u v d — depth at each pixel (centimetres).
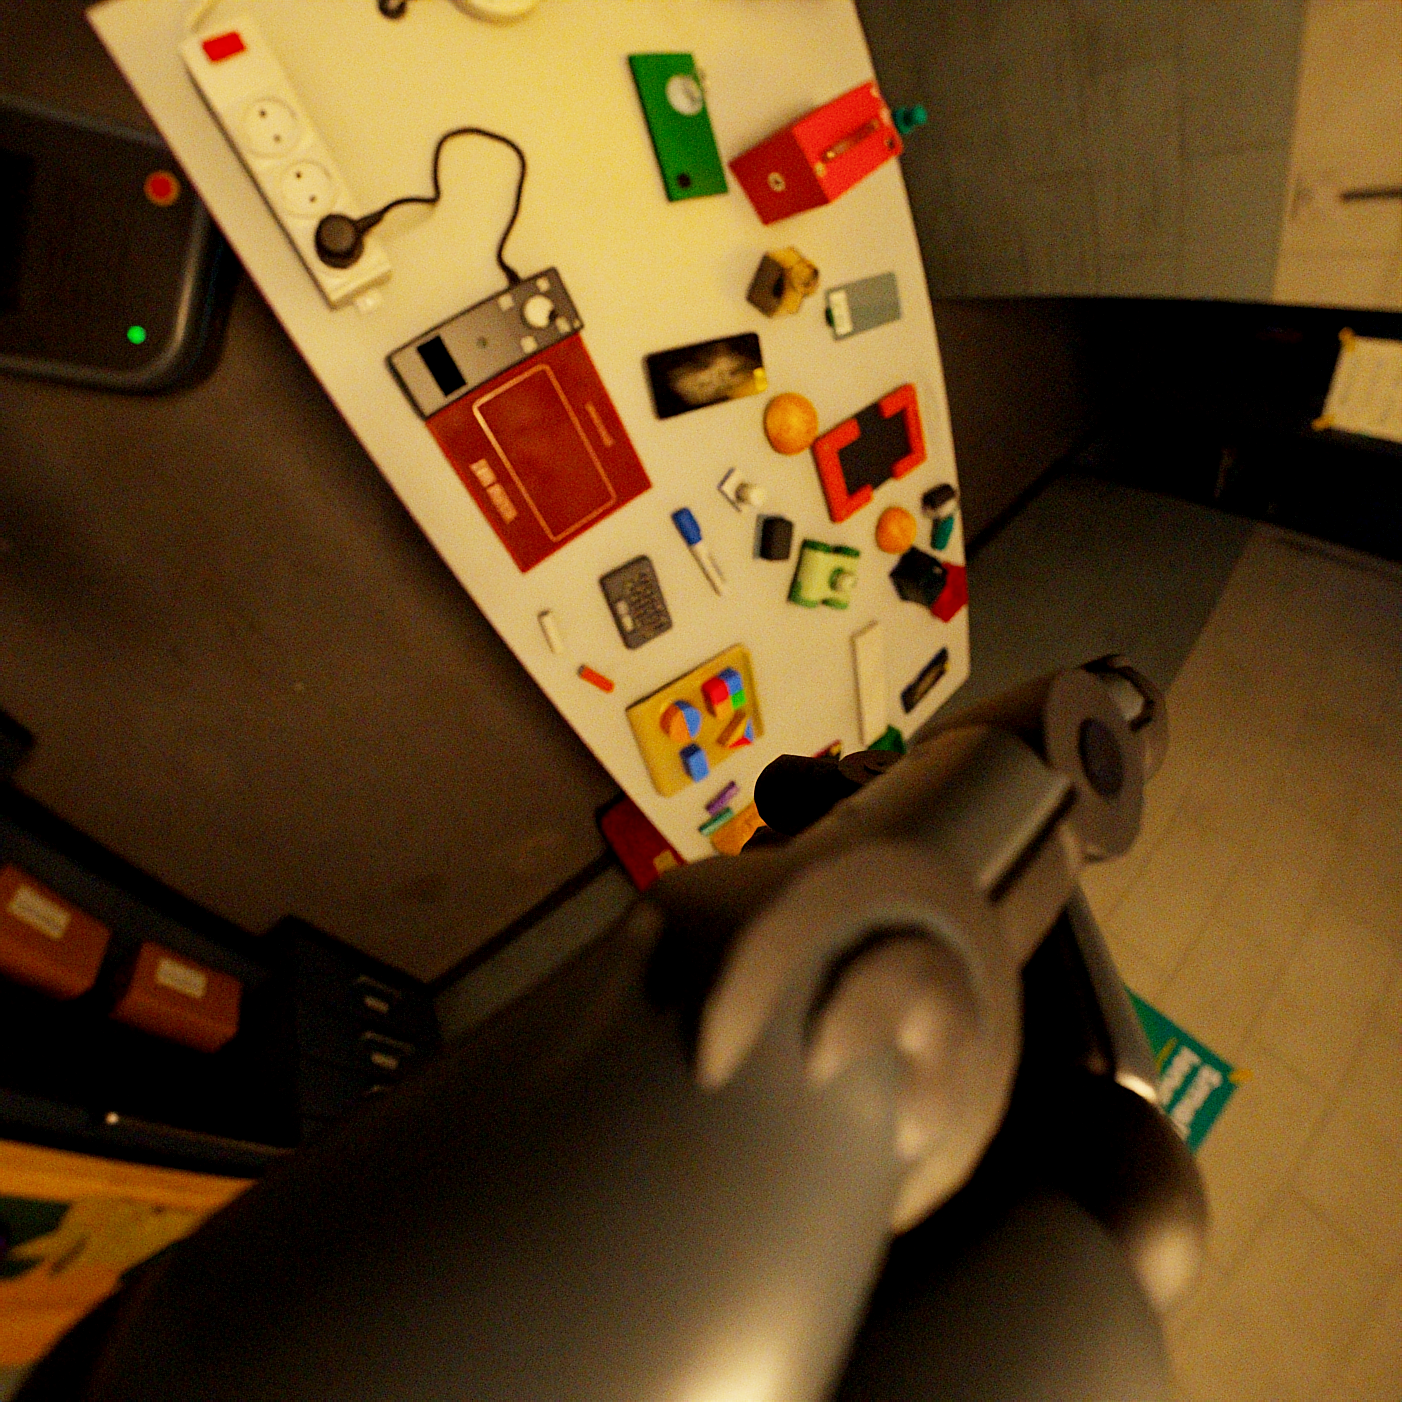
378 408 39.2
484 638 137.0
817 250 52.6
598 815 180.2
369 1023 126.9
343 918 146.6
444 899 164.9
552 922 180.7
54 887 76.3
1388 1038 59.6
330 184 26.9
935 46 91.1
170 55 19.2
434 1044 144.7
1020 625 191.5
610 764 69.3
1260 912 90.9
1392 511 298.9
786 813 8.9
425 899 160.8
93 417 69.0
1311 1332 38.7
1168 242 85.1
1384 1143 49.8
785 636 76.2
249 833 120.2
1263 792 108.2
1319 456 177.1
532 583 53.8
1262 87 51.5
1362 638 115.8
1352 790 93.9
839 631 82.1
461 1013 164.1
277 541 100.1
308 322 33.2
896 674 96.3
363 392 38.0
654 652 65.5
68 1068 74.9
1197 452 343.3
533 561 52.3
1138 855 117.2
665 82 35.8
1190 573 169.2
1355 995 68.1
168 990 89.1
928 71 97.7
